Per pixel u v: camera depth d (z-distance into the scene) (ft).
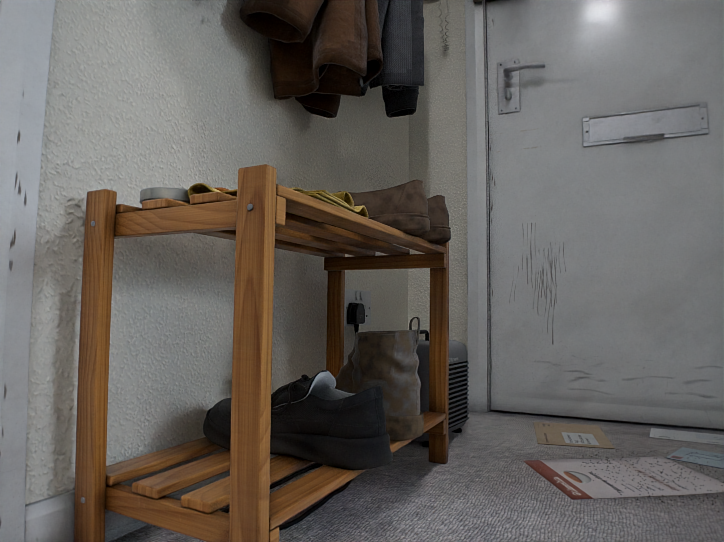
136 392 2.229
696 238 4.138
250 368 1.533
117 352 2.147
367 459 2.025
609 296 4.413
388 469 3.061
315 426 2.154
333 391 2.337
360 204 2.676
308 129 3.579
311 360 3.552
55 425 1.886
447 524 2.268
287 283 3.310
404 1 4.061
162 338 2.371
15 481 1.692
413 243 2.765
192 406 2.531
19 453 1.709
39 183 1.853
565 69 4.711
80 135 2.007
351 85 3.197
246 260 1.568
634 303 4.319
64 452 1.914
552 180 4.701
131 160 2.231
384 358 2.530
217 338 2.708
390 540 2.104
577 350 4.501
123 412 2.165
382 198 2.632
